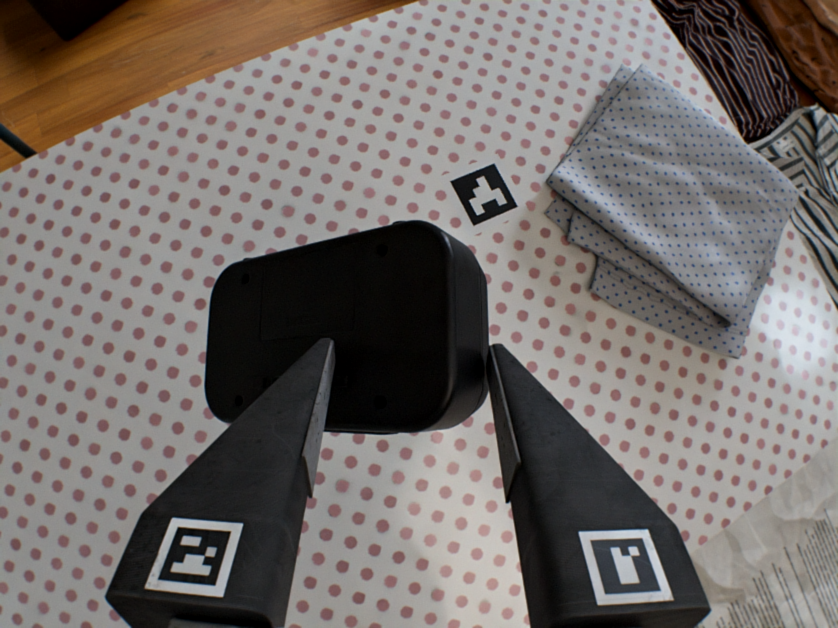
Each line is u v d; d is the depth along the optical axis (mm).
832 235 543
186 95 374
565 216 383
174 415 330
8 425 316
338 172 374
